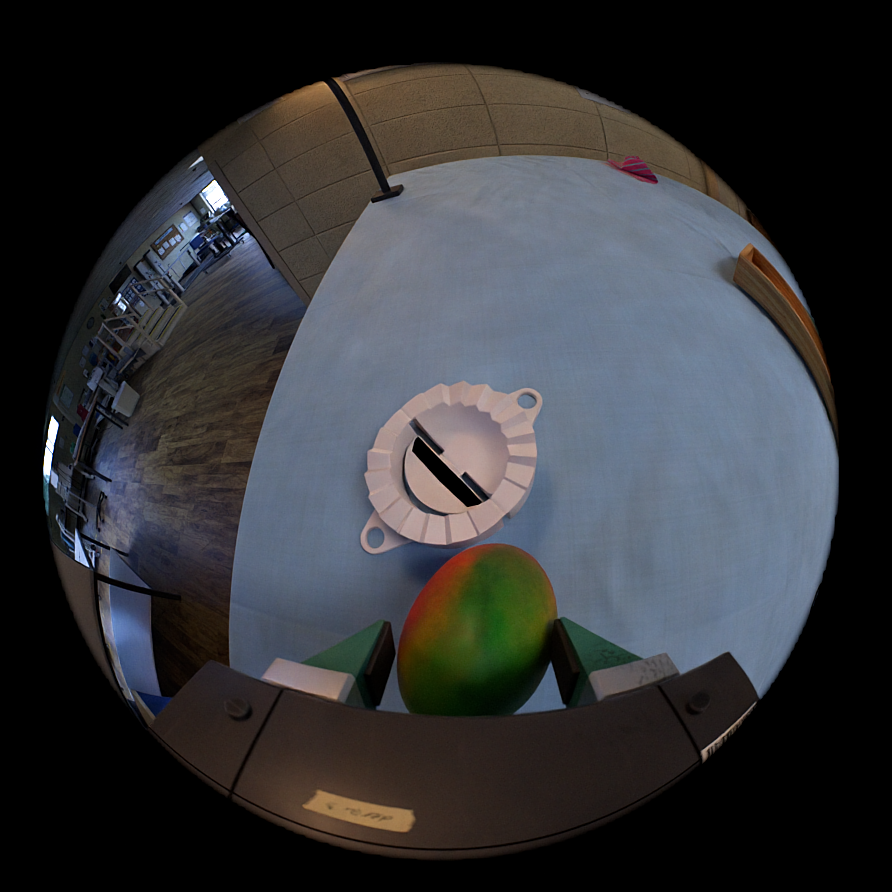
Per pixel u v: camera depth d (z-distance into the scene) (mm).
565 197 314
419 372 228
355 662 72
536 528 164
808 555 81
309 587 182
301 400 251
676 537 139
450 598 95
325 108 385
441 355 229
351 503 199
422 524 160
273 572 193
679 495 147
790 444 122
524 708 125
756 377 151
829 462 82
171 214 3651
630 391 180
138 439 2106
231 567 1184
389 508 165
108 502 2018
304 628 172
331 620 170
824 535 67
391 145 624
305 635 170
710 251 217
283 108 288
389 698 143
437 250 300
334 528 195
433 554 173
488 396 181
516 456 159
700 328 182
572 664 69
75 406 2676
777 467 123
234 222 5960
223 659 1004
